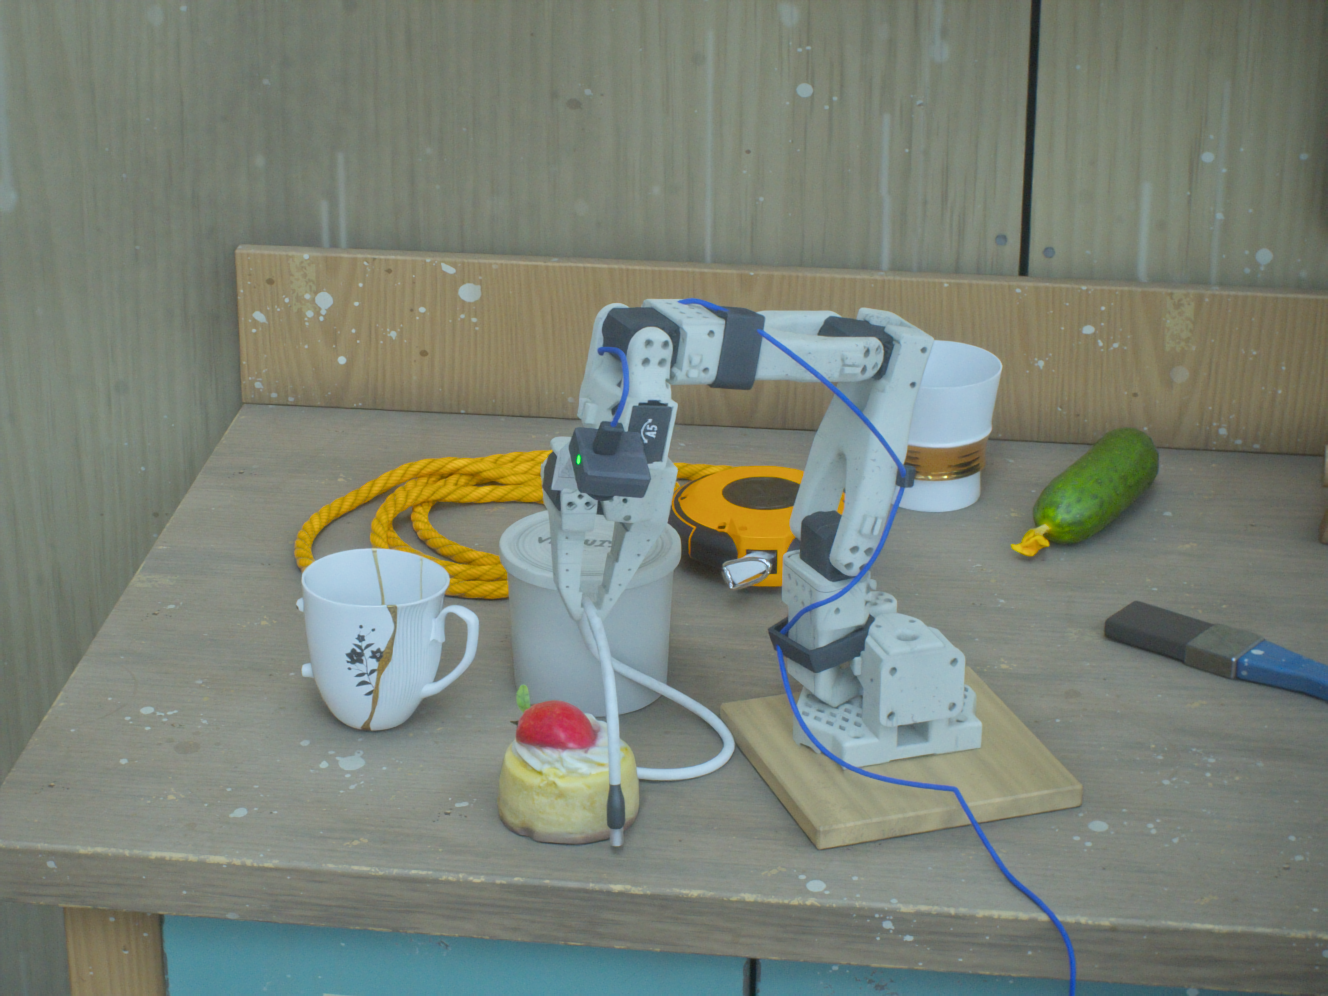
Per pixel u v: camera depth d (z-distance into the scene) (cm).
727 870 179.2
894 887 177.2
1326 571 213.3
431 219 236.9
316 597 190.4
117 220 240.9
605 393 175.9
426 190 236.0
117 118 237.7
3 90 238.2
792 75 228.1
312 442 235.9
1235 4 221.0
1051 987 179.0
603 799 181.4
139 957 189.5
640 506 177.5
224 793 188.0
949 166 228.9
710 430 236.9
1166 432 231.9
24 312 245.2
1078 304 229.2
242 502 226.2
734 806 185.8
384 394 240.7
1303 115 223.3
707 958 181.9
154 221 240.5
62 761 191.9
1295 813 183.8
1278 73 222.4
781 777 185.8
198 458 247.7
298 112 235.2
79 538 252.1
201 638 206.7
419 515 220.9
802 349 177.8
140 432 247.6
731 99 229.6
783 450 233.3
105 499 250.4
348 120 234.8
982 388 219.1
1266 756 190.1
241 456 233.7
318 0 231.6
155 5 233.7
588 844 182.0
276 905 181.8
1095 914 174.2
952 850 180.8
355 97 234.1
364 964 185.7
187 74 235.4
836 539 184.2
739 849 181.3
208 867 181.5
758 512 212.5
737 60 228.4
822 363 178.4
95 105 237.5
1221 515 221.7
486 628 207.4
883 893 176.6
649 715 196.2
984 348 231.7
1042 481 227.5
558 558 179.3
